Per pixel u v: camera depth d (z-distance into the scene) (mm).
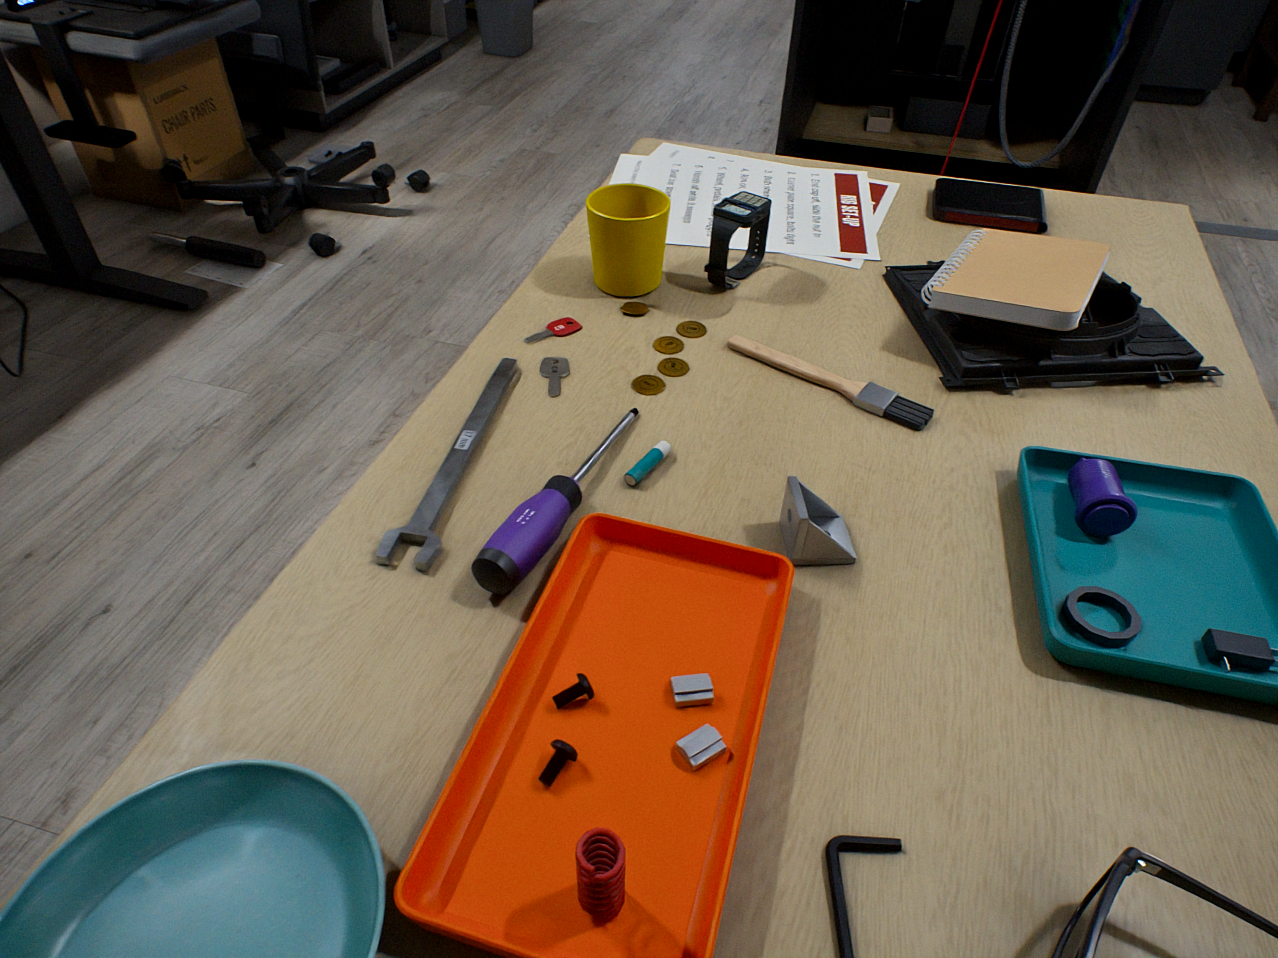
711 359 673
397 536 511
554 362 665
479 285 2218
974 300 636
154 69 2297
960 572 509
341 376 1902
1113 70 1721
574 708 430
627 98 3310
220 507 1585
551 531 500
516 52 3640
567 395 633
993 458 589
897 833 390
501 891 364
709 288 757
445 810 376
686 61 3670
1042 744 425
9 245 2305
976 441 603
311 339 2010
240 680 443
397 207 2549
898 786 406
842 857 381
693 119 3156
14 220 2383
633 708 431
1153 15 1568
